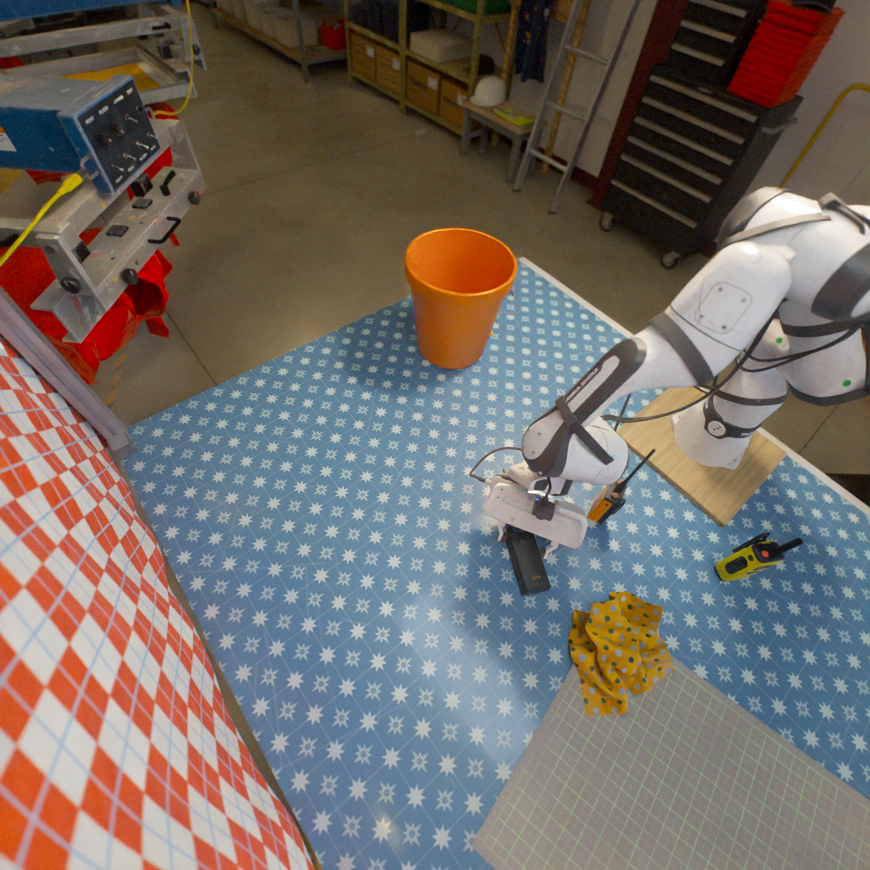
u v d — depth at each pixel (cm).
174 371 215.2
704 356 55.1
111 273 90.5
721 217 267.3
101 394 204.6
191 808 43.1
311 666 76.0
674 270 292.0
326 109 404.6
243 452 99.2
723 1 203.2
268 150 351.5
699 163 240.7
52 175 174.4
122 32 149.4
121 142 85.5
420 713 73.1
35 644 35.4
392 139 376.2
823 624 85.4
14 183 304.3
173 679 57.7
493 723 72.9
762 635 83.6
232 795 53.2
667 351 56.5
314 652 77.3
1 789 25.0
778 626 84.7
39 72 174.6
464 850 63.4
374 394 111.1
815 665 80.9
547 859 63.2
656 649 77.5
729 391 90.9
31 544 44.2
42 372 76.9
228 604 80.8
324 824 64.1
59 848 26.2
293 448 100.7
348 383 112.6
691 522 96.5
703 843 65.1
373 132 381.9
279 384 111.0
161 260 136.9
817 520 98.7
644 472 103.1
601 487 100.1
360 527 91.0
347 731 71.0
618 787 68.7
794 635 83.9
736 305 51.3
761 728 74.4
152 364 216.9
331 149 358.7
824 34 191.8
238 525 89.5
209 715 62.8
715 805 67.9
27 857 23.9
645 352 57.5
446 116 374.0
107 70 182.3
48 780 28.8
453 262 113.2
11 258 119.3
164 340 226.5
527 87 348.0
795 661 81.2
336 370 114.8
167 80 176.6
